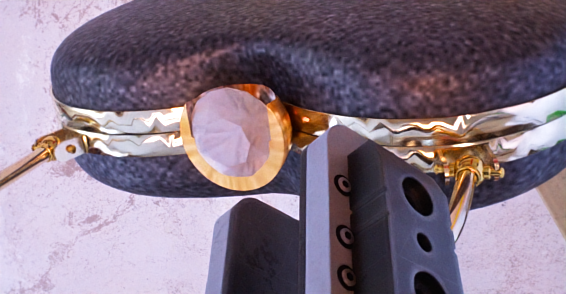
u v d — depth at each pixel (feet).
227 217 0.386
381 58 0.489
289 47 0.528
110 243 1.634
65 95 0.611
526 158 0.508
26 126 1.556
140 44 0.579
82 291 1.727
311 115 0.525
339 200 0.314
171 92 0.566
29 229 1.688
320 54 0.512
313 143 0.346
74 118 0.605
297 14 0.563
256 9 0.593
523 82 0.484
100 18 0.686
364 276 0.284
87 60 0.591
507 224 1.333
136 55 0.571
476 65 0.476
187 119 0.534
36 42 1.455
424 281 0.293
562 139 0.518
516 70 0.481
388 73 0.484
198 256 1.577
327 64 0.506
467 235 1.366
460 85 0.474
